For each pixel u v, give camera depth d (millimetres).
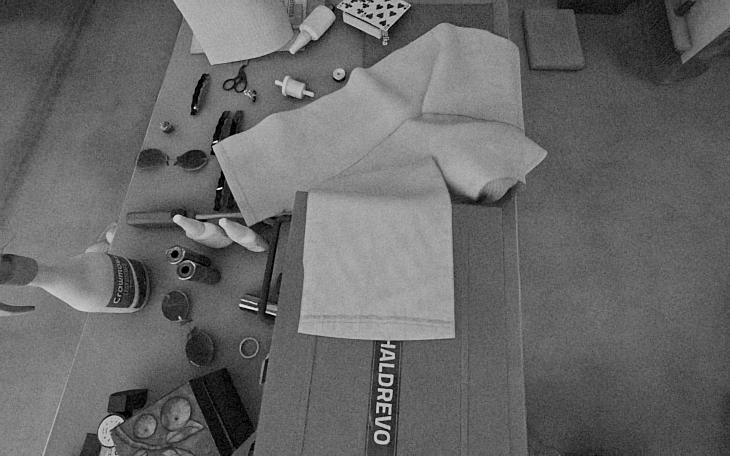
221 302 472
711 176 1252
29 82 1466
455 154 417
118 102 1422
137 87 1442
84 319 1159
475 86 548
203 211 513
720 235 1186
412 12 603
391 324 359
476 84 550
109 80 1457
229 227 389
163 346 456
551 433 1021
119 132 1378
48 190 1309
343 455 327
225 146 528
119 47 1510
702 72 1282
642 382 1055
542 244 1194
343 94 566
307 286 374
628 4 1432
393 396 341
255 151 534
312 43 603
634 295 1134
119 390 441
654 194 1237
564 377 1066
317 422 336
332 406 340
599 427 1022
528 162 481
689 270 1153
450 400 339
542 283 1154
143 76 1459
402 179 450
